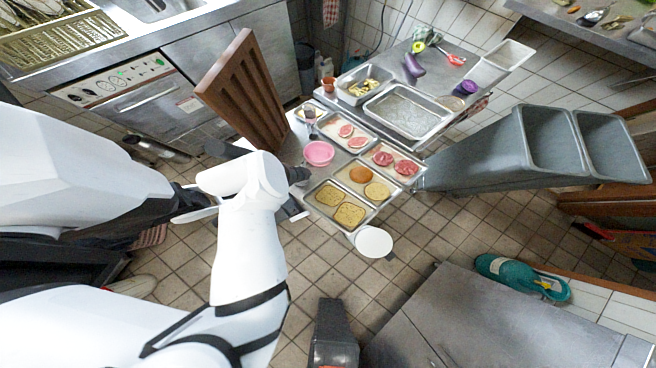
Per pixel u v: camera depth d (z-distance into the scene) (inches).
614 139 26.80
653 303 29.33
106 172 9.14
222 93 10.64
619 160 25.90
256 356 3.85
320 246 50.06
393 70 26.52
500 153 28.00
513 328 24.39
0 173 5.90
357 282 47.40
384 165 22.04
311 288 46.44
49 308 4.45
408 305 40.12
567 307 35.73
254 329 4.13
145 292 42.01
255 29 35.76
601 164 27.54
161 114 38.04
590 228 51.71
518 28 32.49
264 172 6.82
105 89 29.00
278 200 7.39
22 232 6.43
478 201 56.84
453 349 26.97
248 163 7.17
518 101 41.94
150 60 29.63
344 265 48.67
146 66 29.94
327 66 62.01
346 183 21.51
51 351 3.65
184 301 44.22
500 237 53.24
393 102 24.13
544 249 52.62
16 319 4.06
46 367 3.43
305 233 51.07
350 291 46.61
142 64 29.41
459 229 53.49
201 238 49.35
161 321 4.85
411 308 38.84
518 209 56.53
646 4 27.17
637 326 28.47
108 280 42.58
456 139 62.77
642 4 27.11
